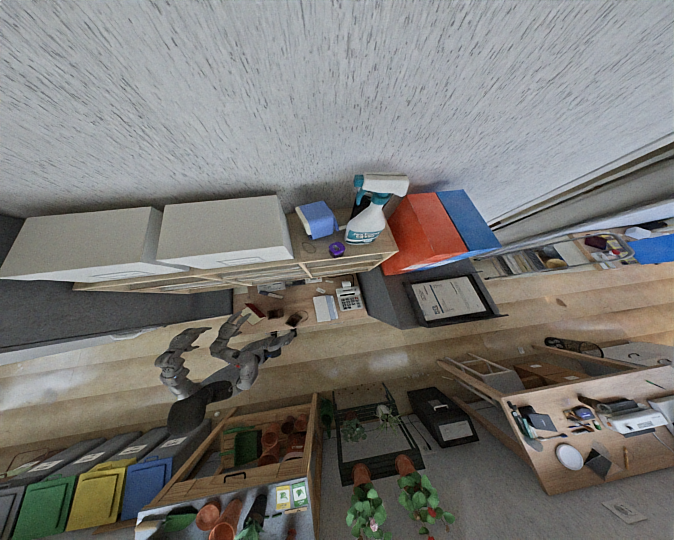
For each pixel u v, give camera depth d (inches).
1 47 6.19
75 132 9.13
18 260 12.43
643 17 7.69
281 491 32.21
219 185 14.33
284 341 51.54
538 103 11.01
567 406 40.10
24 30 5.92
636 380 42.40
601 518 30.70
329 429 55.29
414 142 12.69
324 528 34.41
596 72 9.66
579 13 7.30
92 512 39.78
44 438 57.09
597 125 13.43
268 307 42.77
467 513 33.75
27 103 7.76
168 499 33.02
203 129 9.84
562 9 7.12
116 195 13.89
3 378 63.07
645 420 37.17
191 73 7.51
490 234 15.59
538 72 9.28
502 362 68.44
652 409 38.58
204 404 22.79
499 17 7.10
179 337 25.16
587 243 53.93
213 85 8.01
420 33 7.25
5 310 13.14
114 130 9.29
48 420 58.85
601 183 45.11
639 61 9.41
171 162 11.64
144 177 12.54
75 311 16.72
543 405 40.08
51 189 12.48
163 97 8.19
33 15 5.66
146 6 5.78
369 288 37.98
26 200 13.16
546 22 7.43
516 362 68.55
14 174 10.98
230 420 54.35
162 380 23.52
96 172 11.62
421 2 6.46
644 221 54.13
